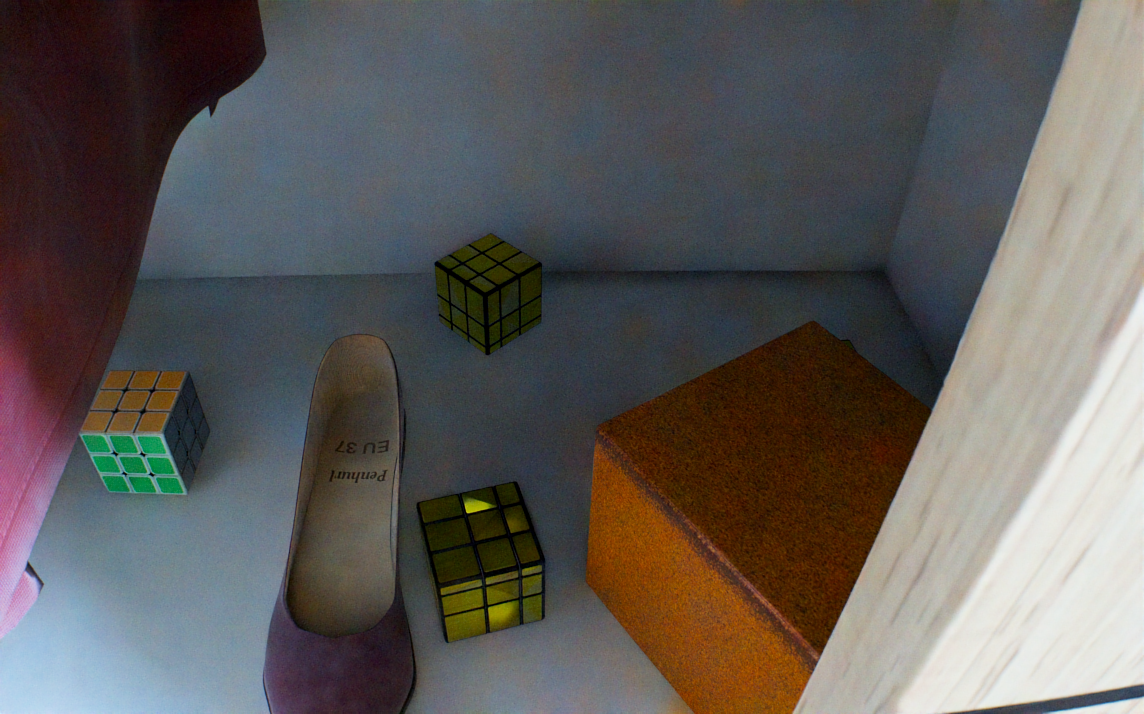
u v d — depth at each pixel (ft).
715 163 2.153
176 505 1.698
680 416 1.338
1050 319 0.212
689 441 1.298
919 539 0.290
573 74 1.977
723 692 1.275
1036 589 0.260
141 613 1.501
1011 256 0.230
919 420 1.342
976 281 1.883
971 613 0.267
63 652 1.424
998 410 0.239
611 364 2.065
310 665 1.338
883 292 2.320
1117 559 0.253
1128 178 0.177
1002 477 0.236
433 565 1.399
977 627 0.273
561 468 1.814
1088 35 0.187
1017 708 0.321
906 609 0.299
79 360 0.937
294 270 2.301
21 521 0.777
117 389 1.684
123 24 1.082
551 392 1.987
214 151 2.048
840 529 1.176
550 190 2.183
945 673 0.295
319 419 1.665
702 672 1.312
